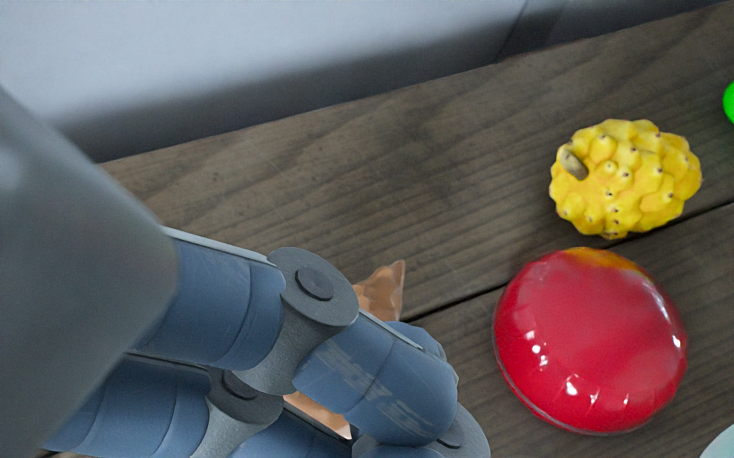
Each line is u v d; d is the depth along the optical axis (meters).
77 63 0.606
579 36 0.872
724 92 0.750
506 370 0.572
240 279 0.143
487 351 0.588
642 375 0.550
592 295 0.559
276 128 0.633
